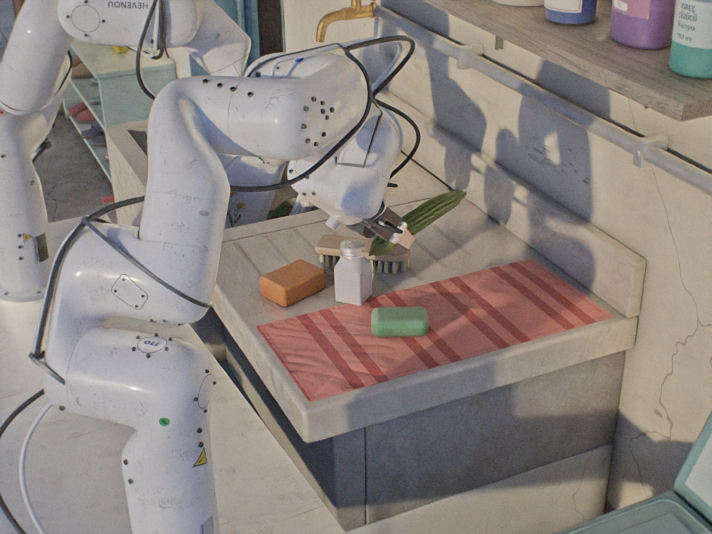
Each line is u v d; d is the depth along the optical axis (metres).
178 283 1.024
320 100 1.084
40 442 1.399
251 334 1.560
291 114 1.048
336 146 1.201
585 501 1.767
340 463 1.482
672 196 1.465
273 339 1.543
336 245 1.731
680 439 1.569
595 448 1.720
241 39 1.574
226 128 1.076
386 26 2.184
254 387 1.796
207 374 1.040
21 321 1.677
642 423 1.650
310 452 1.571
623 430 1.703
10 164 1.626
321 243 1.738
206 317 1.888
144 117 3.927
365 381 1.445
